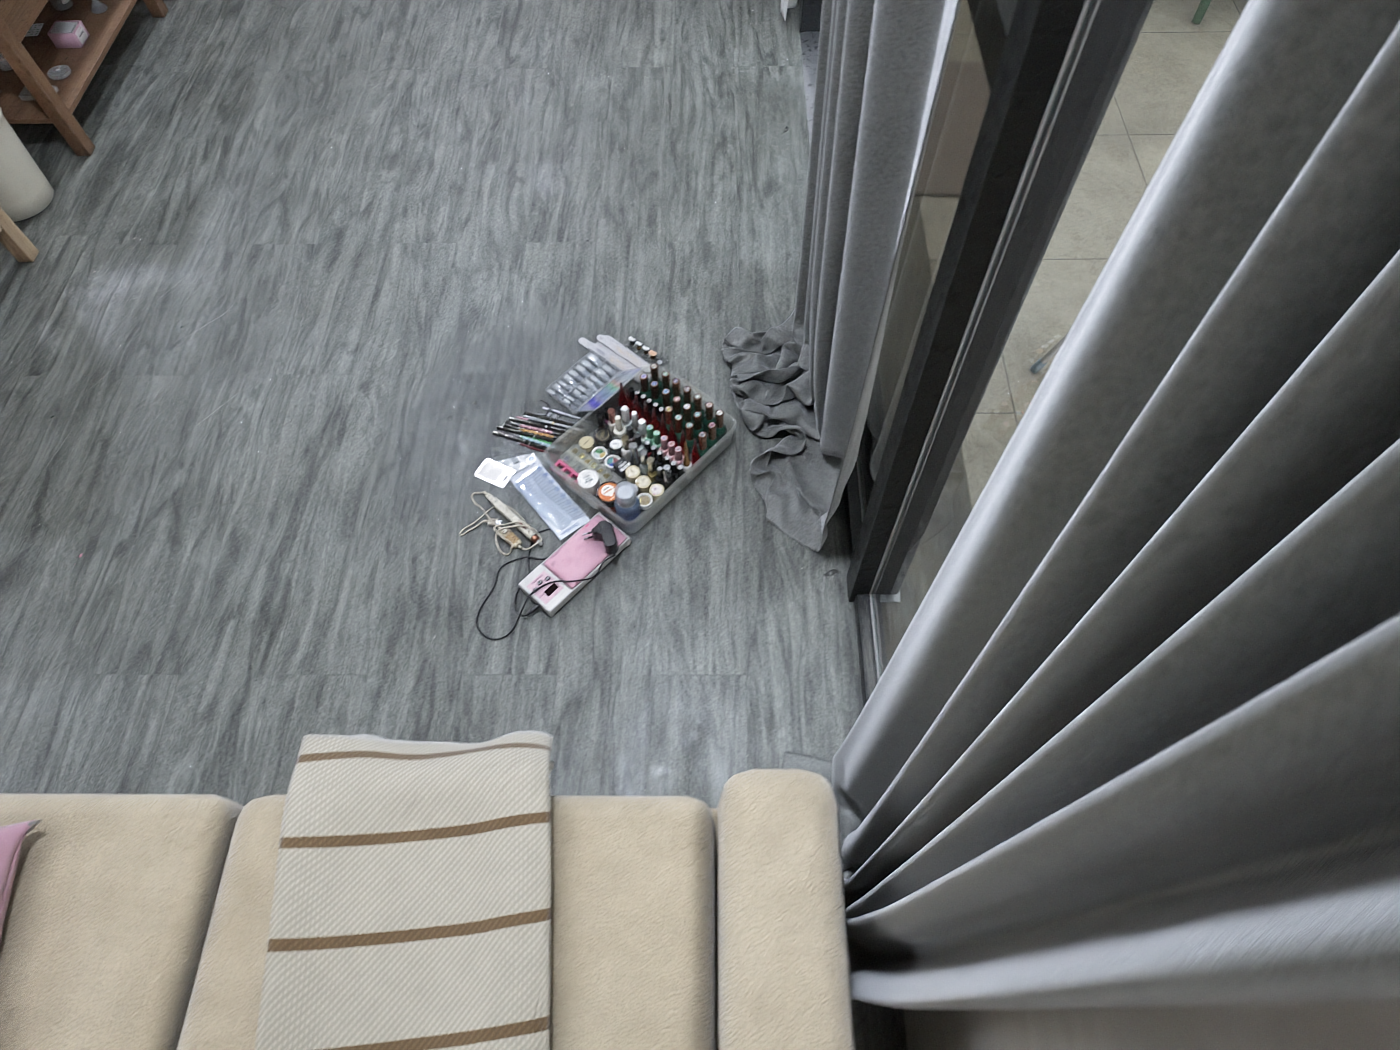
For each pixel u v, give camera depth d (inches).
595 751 65.39
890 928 37.66
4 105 97.62
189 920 44.89
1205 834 15.09
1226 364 13.85
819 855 40.10
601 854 45.70
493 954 42.05
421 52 109.31
